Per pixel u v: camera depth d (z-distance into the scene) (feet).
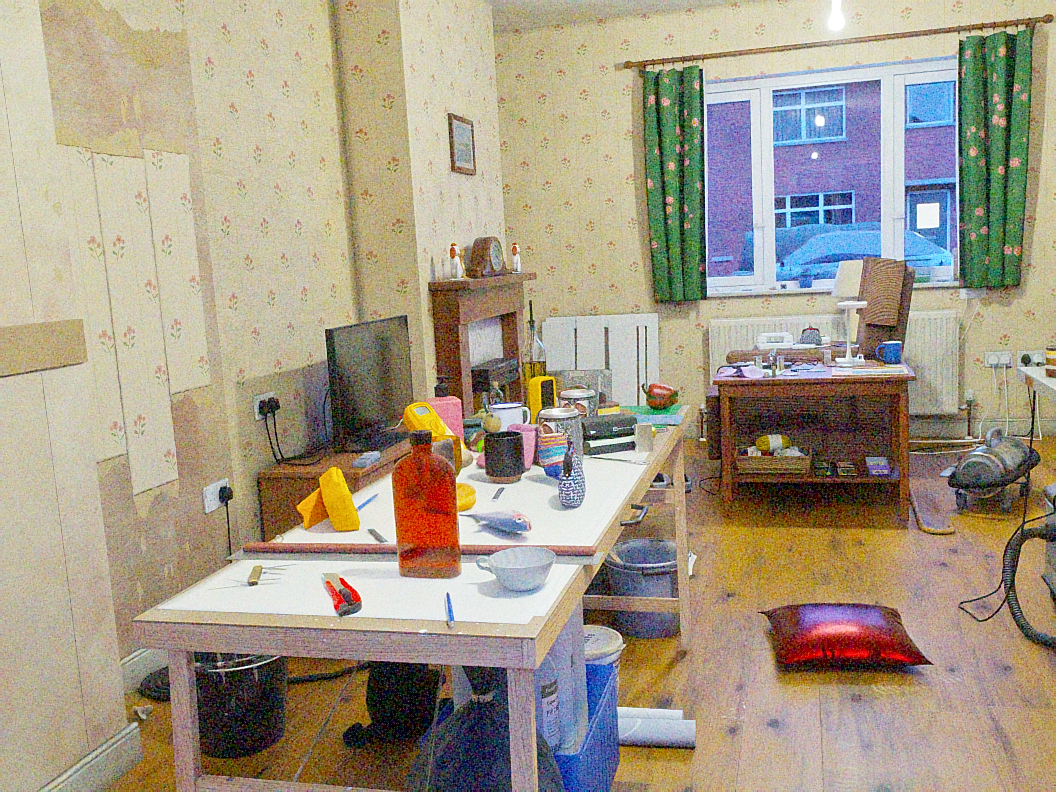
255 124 12.174
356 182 14.621
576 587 4.675
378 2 14.123
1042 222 18.562
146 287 10.096
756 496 15.731
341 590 4.527
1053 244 18.572
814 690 8.856
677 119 19.803
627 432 7.523
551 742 6.599
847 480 14.078
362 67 14.329
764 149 20.034
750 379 14.079
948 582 11.396
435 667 9.819
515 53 20.538
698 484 16.739
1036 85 18.244
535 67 20.478
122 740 8.063
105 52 9.576
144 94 10.129
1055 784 7.173
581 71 20.256
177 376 10.568
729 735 8.131
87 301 9.264
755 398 15.830
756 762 7.688
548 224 20.912
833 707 8.517
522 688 4.138
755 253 20.435
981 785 7.208
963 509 14.345
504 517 5.382
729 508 14.522
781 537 13.478
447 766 5.510
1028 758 7.540
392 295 14.751
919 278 19.263
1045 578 10.388
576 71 20.282
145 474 10.031
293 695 9.368
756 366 14.881
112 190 9.627
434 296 15.075
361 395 12.667
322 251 13.814
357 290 14.880
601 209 20.583
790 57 19.219
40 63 7.395
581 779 6.435
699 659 9.653
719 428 16.535
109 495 9.514
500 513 5.487
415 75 14.599
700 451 19.422
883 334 15.559
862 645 9.101
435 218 15.296
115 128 9.692
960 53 18.352
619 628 10.457
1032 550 12.362
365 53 14.285
